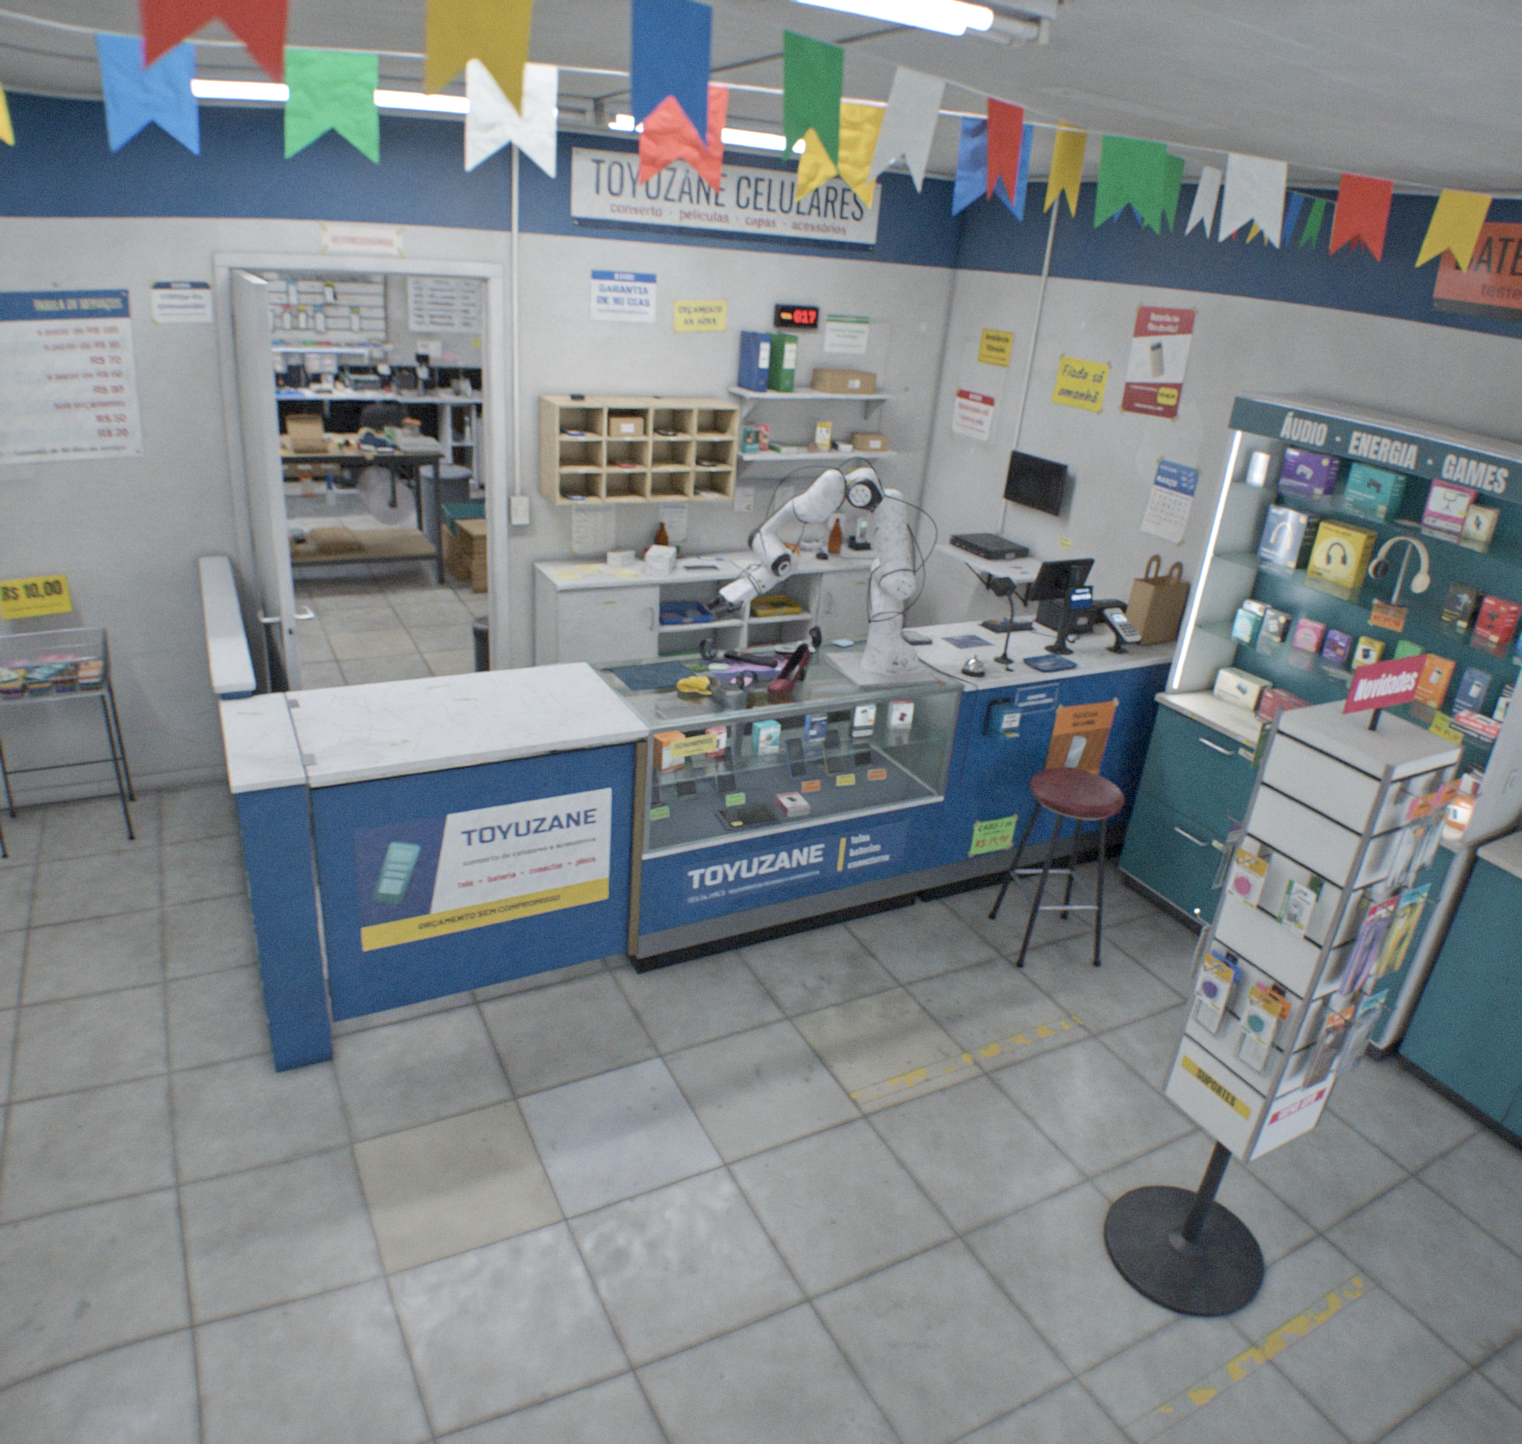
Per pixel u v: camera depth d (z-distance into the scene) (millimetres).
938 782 3875
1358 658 3542
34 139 3371
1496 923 2995
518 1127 2905
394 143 3921
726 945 3691
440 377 10005
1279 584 3863
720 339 4828
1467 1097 3109
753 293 4817
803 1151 2907
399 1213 2609
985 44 2021
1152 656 4101
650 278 4572
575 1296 2440
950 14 1532
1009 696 3805
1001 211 4917
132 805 4292
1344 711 2004
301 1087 2969
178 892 3771
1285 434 3404
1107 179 1710
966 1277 2569
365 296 9427
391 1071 3060
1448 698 3345
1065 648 4065
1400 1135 3081
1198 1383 2307
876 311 5142
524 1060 3144
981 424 5212
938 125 3306
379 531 7592
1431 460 2981
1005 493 5011
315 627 6343
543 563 4818
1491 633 3064
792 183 4697
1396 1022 3317
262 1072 3006
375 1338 2281
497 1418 2138
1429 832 2032
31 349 3613
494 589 4801
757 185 4628
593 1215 2659
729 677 3554
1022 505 5026
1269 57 1782
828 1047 3297
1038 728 3943
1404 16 1428
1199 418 4097
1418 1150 3021
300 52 1385
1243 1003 2278
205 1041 3096
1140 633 4194
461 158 4051
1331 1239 2708
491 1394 2188
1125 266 4320
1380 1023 3313
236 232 3793
